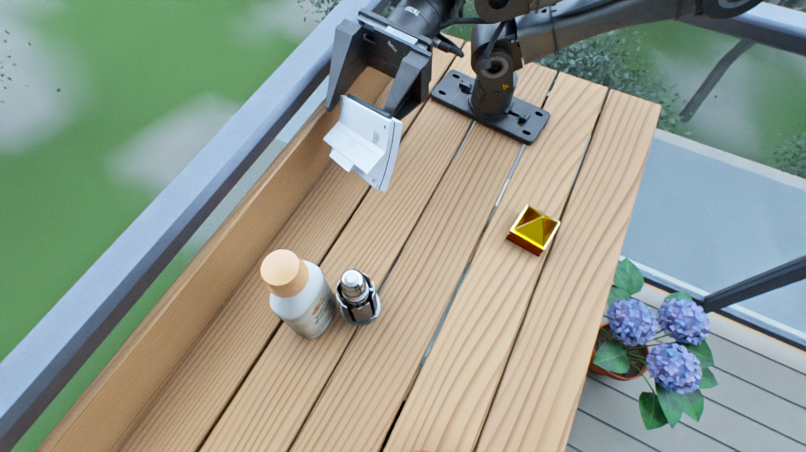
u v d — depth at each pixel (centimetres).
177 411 44.2
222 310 49.6
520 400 44.4
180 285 40.8
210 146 43.6
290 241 54.0
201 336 47.8
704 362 86.5
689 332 84.5
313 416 43.9
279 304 37.3
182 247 40.7
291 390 45.1
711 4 42.9
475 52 52.8
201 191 40.8
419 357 46.7
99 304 35.3
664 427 105.7
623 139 61.6
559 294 50.1
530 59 52.7
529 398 44.5
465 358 46.6
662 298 122.3
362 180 58.6
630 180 58.0
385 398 44.6
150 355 40.6
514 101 64.2
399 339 47.7
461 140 62.1
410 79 43.6
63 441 34.7
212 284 45.3
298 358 46.8
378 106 65.4
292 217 55.7
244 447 42.5
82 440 36.8
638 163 59.5
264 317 49.1
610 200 56.5
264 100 46.7
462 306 49.5
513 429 43.0
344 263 52.4
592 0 46.7
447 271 51.7
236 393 46.2
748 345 115.4
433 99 65.7
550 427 43.1
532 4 45.8
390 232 54.5
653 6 44.8
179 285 40.8
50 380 33.0
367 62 51.2
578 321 48.5
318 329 45.7
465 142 61.7
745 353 114.4
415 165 59.7
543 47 50.9
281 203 51.8
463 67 69.5
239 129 44.7
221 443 42.7
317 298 40.1
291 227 55.0
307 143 51.3
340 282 40.5
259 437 42.9
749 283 96.7
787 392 109.4
